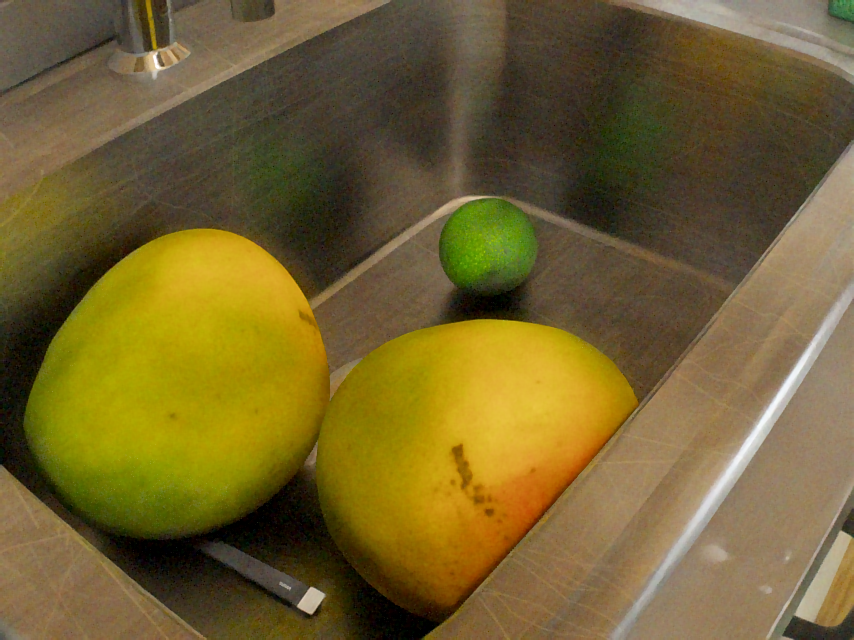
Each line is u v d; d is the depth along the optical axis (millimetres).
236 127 517
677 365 317
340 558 461
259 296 436
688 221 612
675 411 300
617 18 575
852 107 495
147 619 244
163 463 401
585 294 613
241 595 444
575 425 359
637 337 580
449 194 690
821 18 563
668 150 598
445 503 355
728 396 304
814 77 513
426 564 362
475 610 246
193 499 414
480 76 649
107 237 472
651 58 574
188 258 436
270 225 563
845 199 393
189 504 414
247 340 424
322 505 412
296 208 576
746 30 536
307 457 467
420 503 359
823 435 292
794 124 535
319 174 582
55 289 456
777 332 327
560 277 627
